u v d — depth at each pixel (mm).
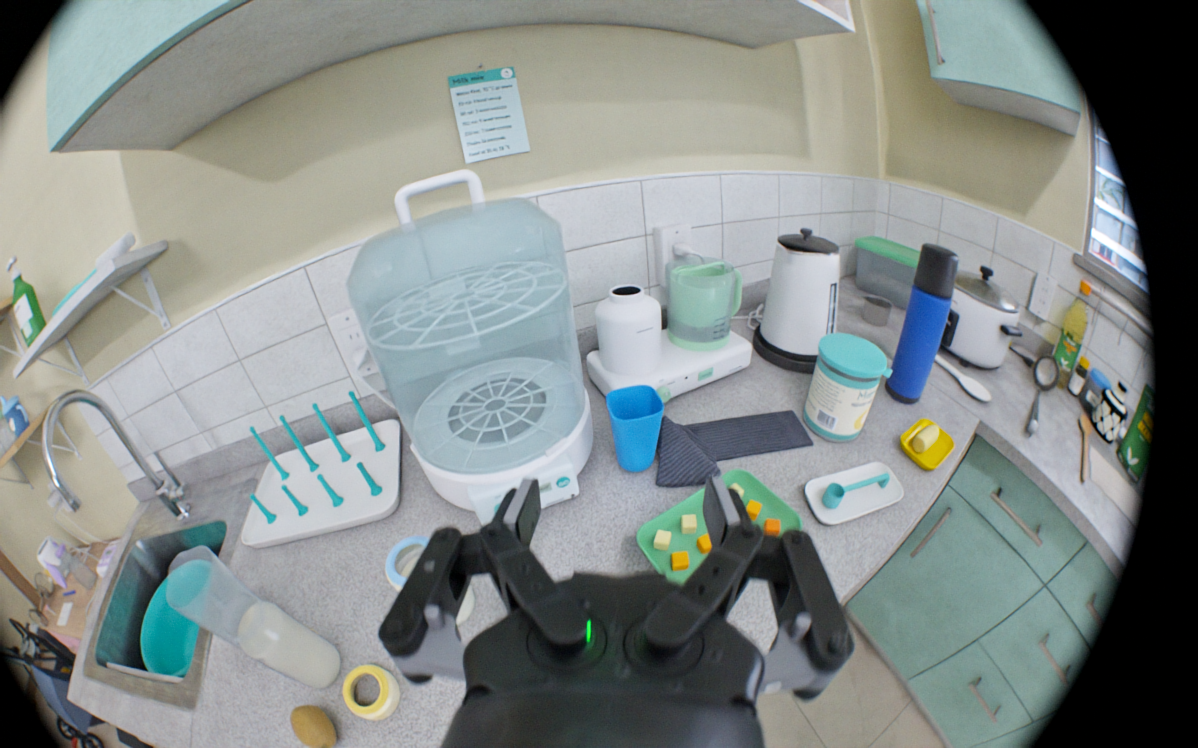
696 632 76
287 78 320
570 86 473
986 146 322
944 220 569
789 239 507
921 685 376
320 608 333
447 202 518
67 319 234
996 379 368
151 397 457
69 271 263
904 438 362
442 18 319
